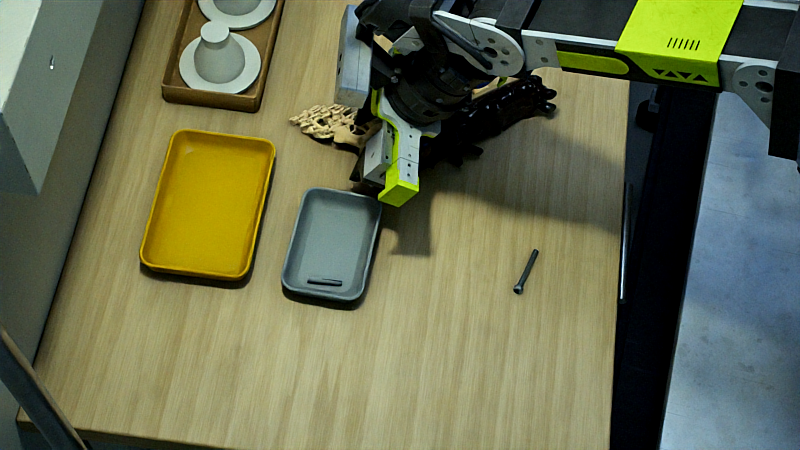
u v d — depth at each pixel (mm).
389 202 1076
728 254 1226
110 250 1143
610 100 1240
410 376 1090
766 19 881
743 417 1143
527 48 949
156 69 1245
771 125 892
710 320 1190
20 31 847
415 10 953
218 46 1194
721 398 1152
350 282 1129
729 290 1207
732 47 874
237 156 1192
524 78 980
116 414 1066
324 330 1109
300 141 1207
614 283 1140
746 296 1204
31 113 869
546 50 941
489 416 1073
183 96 1211
